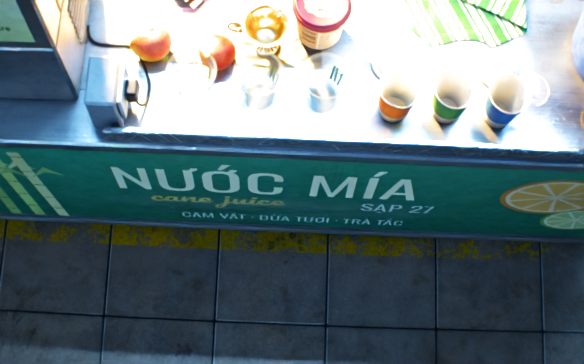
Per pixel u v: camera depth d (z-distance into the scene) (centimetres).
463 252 259.8
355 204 216.3
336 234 260.2
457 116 180.7
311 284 255.7
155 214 230.2
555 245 261.4
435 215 222.8
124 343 249.0
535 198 207.4
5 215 236.7
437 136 184.2
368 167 191.2
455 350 251.4
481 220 225.6
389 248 259.5
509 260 259.6
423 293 256.0
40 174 202.9
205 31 189.2
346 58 188.6
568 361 251.4
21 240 256.5
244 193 211.1
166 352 248.7
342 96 186.0
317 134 183.4
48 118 182.6
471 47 190.4
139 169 197.4
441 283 257.0
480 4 192.6
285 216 227.9
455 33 191.0
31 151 188.6
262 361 248.9
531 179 194.9
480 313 254.8
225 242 258.4
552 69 189.6
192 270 255.7
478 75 187.7
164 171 198.1
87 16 187.3
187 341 249.8
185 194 213.4
